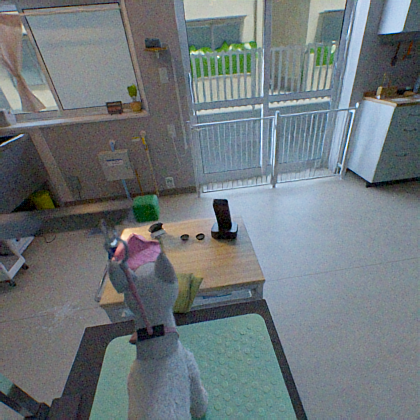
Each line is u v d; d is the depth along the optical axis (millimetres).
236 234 805
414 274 1619
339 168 2928
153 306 345
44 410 447
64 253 2084
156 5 1906
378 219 2146
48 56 2152
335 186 2701
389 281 1588
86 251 2084
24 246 2134
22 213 231
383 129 2278
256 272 686
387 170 2479
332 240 1962
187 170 2693
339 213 2266
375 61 2331
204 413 439
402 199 2382
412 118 2204
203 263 732
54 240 2251
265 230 2137
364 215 2211
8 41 1925
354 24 2286
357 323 1367
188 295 632
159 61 2109
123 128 2369
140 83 2170
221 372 493
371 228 2050
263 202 2534
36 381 1240
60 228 228
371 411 1037
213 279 676
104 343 567
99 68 2247
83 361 536
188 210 2514
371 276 1633
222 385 473
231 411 438
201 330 573
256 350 525
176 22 1979
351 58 2389
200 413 427
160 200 2737
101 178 2617
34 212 231
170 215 2459
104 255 2020
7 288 1792
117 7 1899
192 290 647
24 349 1388
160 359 343
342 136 2709
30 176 2222
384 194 2484
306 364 1211
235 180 3021
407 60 2363
